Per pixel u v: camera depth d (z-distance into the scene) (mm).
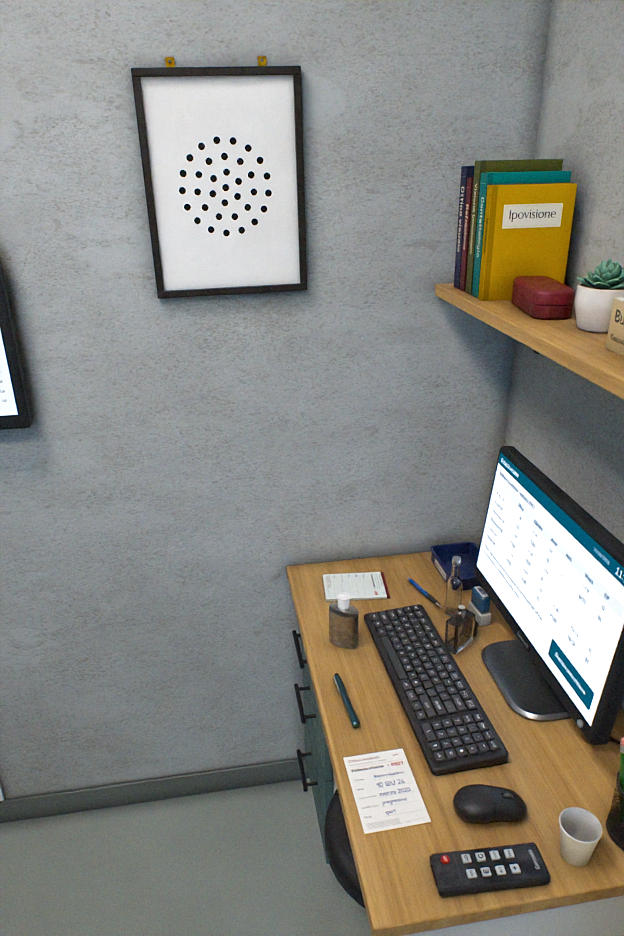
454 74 1345
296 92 1295
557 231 1267
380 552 1771
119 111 1280
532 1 1315
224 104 1293
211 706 1888
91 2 1206
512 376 1622
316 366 1541
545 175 1248
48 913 1693
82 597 1686
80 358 1452
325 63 1302
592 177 1232
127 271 1396
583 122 1246
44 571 1641
